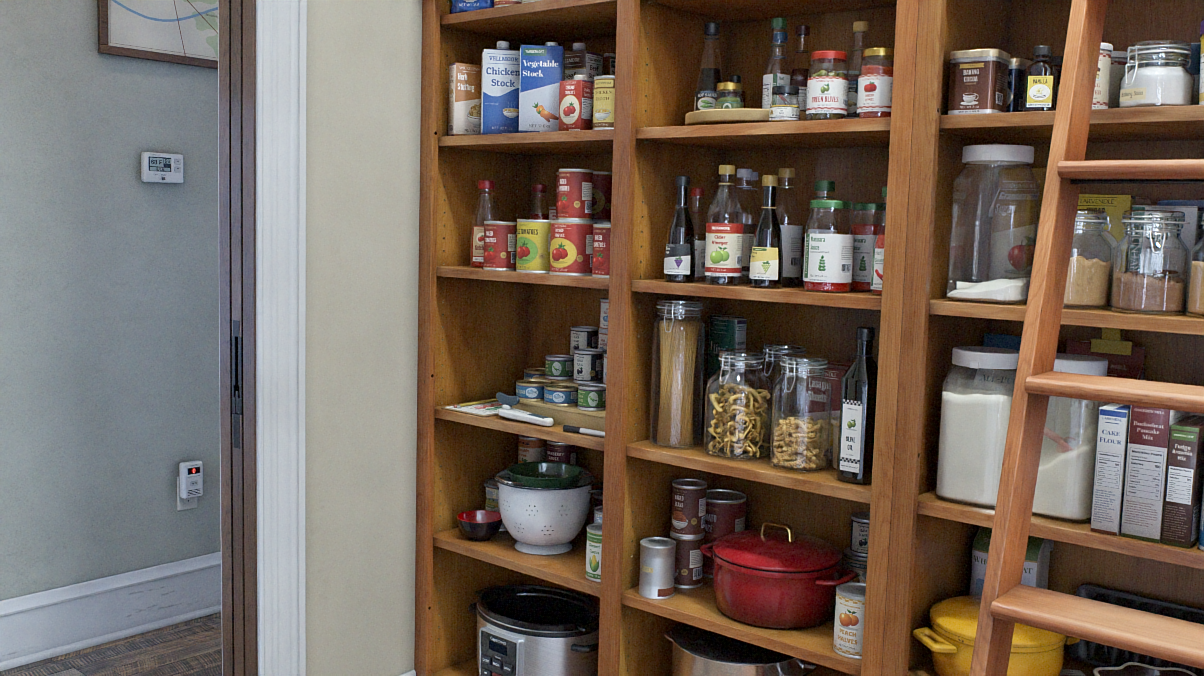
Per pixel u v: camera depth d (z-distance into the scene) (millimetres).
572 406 2531
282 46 2316
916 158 1845
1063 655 1899
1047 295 1392
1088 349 1974
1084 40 1420
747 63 2468
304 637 2472
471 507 2853
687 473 2512
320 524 2516
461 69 2604
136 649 3343
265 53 2293
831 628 2174
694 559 2390
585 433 2413
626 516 2352
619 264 2270
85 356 3293
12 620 3176
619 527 2316
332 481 2532
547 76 2456
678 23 2343
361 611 2629
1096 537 1713
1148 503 1678
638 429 2358
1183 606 1930
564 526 2575
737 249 2158
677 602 2301
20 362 3150
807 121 1997
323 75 2420
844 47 2314
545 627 2574
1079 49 1410
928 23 1817
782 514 2478
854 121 1937
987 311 1804
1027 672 1841
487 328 2842
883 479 1917
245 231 2340
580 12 2406
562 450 2802
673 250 2226
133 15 3305
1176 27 1906
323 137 2434
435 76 2605
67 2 3162
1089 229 1745
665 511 2459
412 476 2715
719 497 2488
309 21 2380
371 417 2603
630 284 2274
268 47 2296
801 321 2418
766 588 2141
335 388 2516
